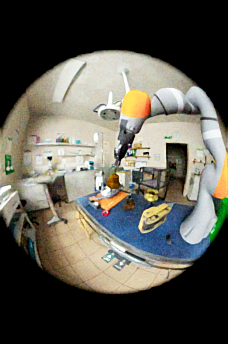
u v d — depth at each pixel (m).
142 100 0.142
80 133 2.126
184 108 0.089
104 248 0.567
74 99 0.895
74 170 1.974
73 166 2.128
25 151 0.695
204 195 0.117
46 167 1.375
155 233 0.253
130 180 3.116
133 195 0.797
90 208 0.540
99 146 2.895
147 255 0.148
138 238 0.250
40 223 0.570
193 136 1.087
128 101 0.162
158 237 0.217
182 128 1.338
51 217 0.889
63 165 1.817
